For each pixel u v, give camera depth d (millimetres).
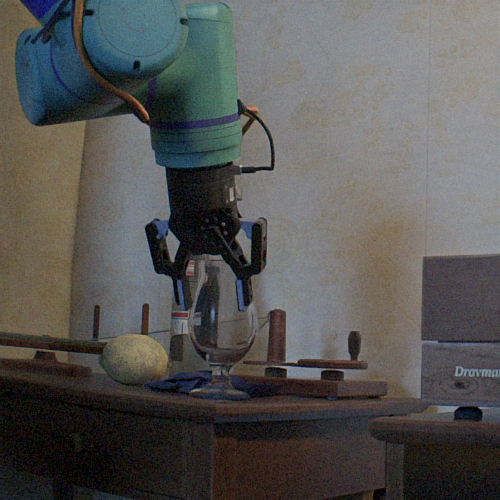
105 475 1019
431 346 894
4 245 1639
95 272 1747
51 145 1774
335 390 1193
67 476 1048
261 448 1034
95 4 782
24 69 915
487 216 1400
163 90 970
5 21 1704
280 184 1592
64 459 1056
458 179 1438
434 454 896
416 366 1389
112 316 1699
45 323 1696
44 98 892
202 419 951
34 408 1100
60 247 1759
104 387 1109
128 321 1677
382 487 1241
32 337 1257
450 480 918
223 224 1038
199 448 963
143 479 992
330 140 1567
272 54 1672
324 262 1511
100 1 785
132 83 821
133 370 1227
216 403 964
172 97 983
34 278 1690
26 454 1089
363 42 1586
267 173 1610
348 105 1568
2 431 1120
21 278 1662
